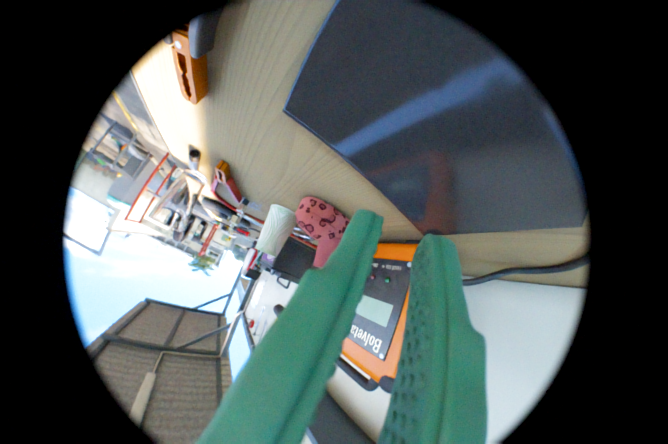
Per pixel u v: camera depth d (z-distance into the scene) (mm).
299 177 207
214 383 994
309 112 100
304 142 143
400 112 78
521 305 193
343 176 173
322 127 110
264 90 98
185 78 83
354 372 259
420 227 191
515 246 143
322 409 325
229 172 257
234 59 75
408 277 215
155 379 702
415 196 143
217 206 517
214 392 914
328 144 125
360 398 333
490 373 184
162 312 1599
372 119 90
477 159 80
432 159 99
